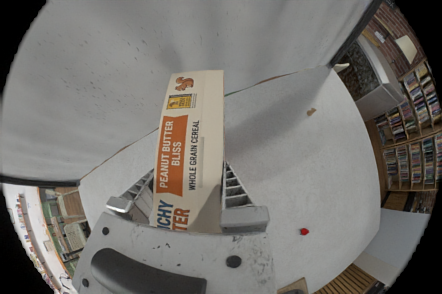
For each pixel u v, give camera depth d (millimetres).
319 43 325
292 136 455
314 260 328
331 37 280
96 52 119
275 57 376
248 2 152
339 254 304
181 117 117
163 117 119
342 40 292
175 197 100
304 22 218
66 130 195
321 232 362
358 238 299
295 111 473
